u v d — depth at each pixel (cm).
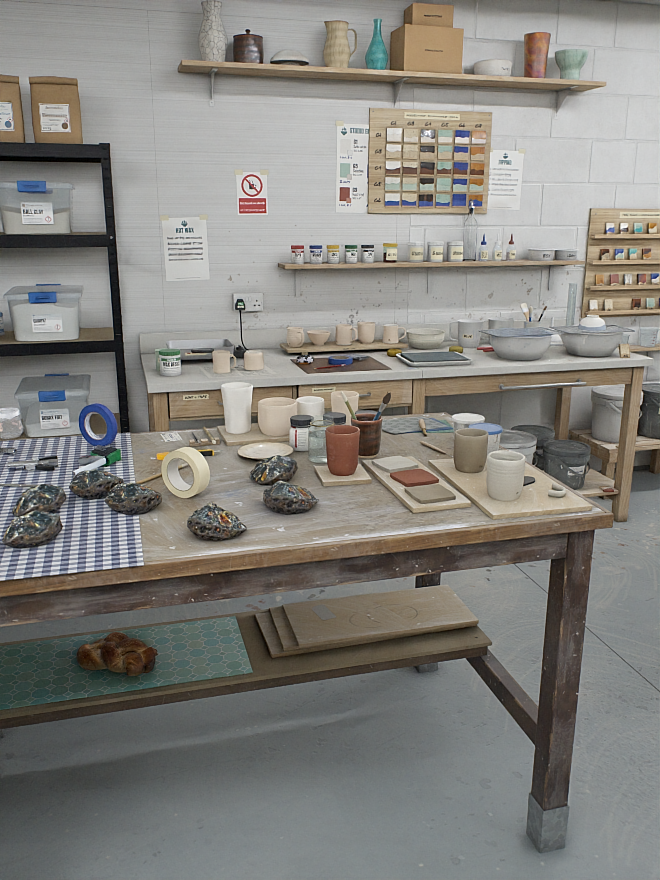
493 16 397.4
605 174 436.2
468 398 450.3
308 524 169.5
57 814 212.7
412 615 237.2
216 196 384.9
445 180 411.0
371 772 229.1
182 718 252.9
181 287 391.9
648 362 387.4
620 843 203.9
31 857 198.7
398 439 232.1
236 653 222.8
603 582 346.3
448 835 206.2
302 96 383.2
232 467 206.4
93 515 173.7
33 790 221.4
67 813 213.1
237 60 358.1
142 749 238.4
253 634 233.2
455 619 235.0
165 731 246.6
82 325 384.2
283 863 197.2
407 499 180.9
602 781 225.9
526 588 340.5
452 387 367.8
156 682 209.0
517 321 443.3
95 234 334.1
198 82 369.3
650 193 446.6
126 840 204.1
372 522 170.7
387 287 420.1
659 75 429.3
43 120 329.5
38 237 327.8
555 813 198.0
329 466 196.8
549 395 463.9
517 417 462.1
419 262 407.5
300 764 232.3
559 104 415.6
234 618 241.8
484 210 421.7
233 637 231.1
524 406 461.4
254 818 211.7
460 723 251.1
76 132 334.0
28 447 222.5
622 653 291.1
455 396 447.8
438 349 409.9
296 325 412.4
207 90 371.3
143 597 154.2
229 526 160.4
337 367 361.0
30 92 329.4
